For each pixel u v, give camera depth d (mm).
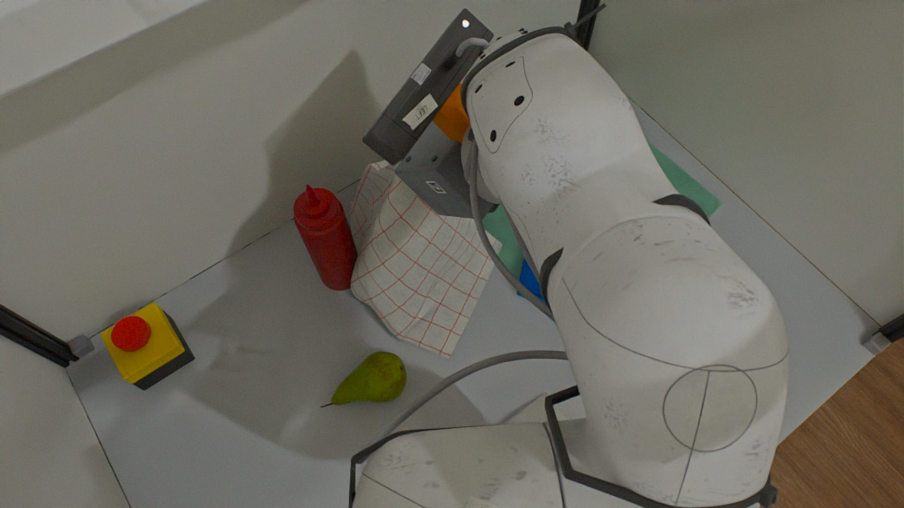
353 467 290
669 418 212
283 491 708
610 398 222
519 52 357
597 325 223
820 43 657
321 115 746
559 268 266
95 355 778
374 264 713
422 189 526
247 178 748
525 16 850
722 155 867
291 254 842
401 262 704
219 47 589
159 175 660
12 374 633
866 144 677
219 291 817
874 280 768
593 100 298
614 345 217
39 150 553
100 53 522
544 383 764
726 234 858
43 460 585
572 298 245
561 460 244
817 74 680
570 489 247
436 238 710
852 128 680
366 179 719
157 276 780
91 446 703
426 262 722
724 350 205
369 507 256
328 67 694
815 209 783
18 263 632
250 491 708
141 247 724
